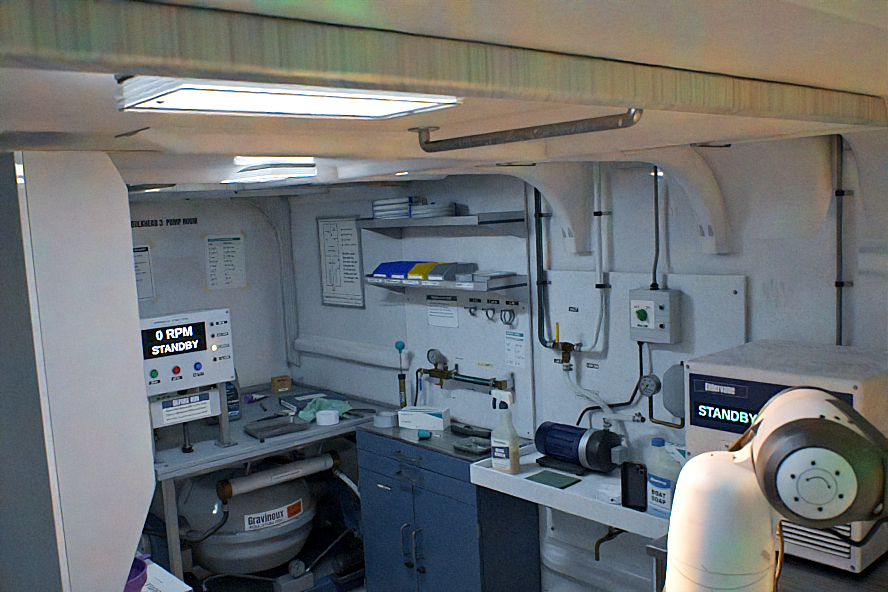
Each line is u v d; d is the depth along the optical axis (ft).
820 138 7.252
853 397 6.031
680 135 5.515
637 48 2.731
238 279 14.358
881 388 6.218
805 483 2.419
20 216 4.096
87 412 4.364
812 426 2.472
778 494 2.480
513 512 10.419
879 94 4.406
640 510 8.156
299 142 4.963
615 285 9.328
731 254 8.278
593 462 9.120
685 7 2.165
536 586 10.793
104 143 4.939
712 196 8.067
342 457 14.174
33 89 2.892
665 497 7.769
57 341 4.244
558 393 10.169
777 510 2.512
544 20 2.244
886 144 6.656
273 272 14.810
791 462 2.446
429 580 10.882
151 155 6.007
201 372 10.804
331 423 12.075
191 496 12.072
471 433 10.869
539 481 9.132
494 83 2.524
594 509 8.254
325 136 5.052
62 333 4.259
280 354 14.996
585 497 8.334
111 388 4.442
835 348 7.271
